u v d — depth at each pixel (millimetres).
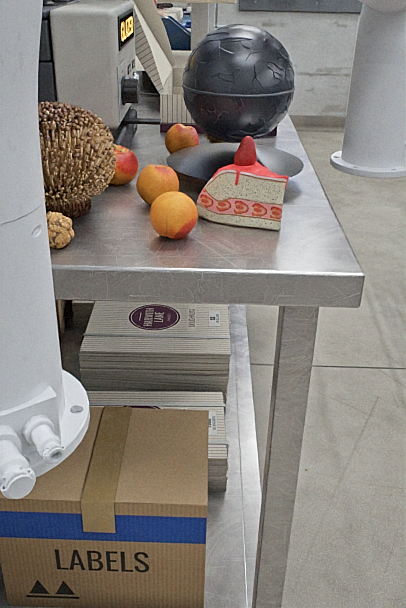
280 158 872
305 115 4972
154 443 1024
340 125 4996
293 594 1329
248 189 715
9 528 943
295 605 1306
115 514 923
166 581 990
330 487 1602
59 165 692
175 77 1384
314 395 1942
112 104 862
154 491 932
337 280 634
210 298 647
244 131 817
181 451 1009
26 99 305
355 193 3661
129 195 828
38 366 367
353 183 3827
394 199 3580
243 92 776
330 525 1494
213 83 781
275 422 766
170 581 990
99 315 1548
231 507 1223
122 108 902
